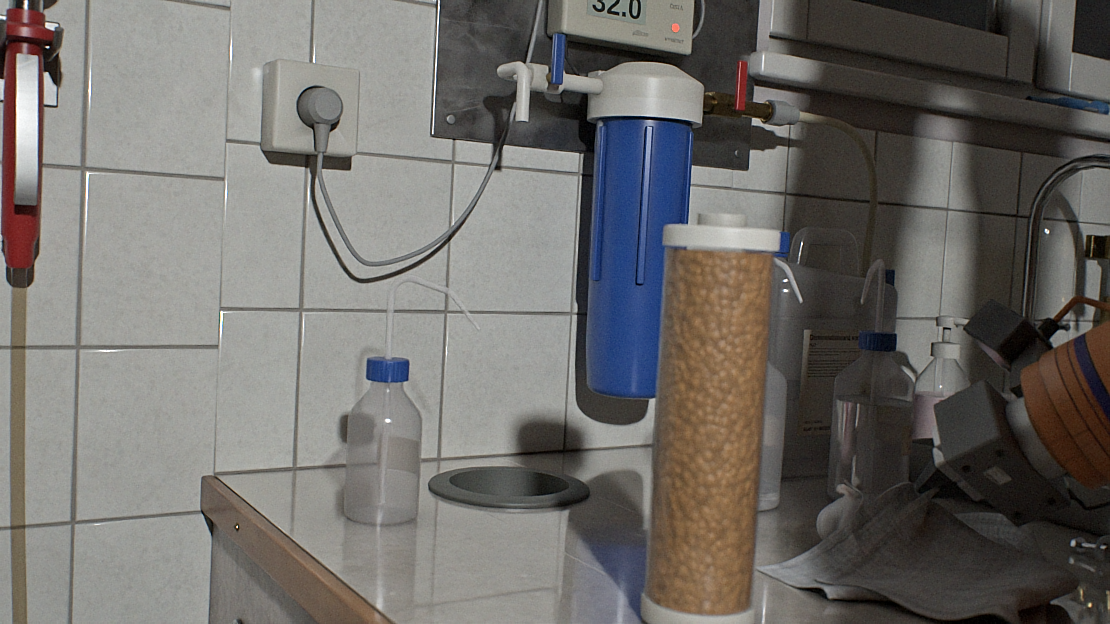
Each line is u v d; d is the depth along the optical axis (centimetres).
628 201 108.5
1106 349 70.5
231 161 98.2
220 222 98.1
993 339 80.8
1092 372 70.4
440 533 83.9
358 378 106.3
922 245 148.0
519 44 112.1
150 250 95.1
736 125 128.2
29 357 90.7
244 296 99.7
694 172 126.2
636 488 103.3
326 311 104.2
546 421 118.2
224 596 96.0
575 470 110.0
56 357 91.8
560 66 103.5
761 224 132.3
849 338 114.1
